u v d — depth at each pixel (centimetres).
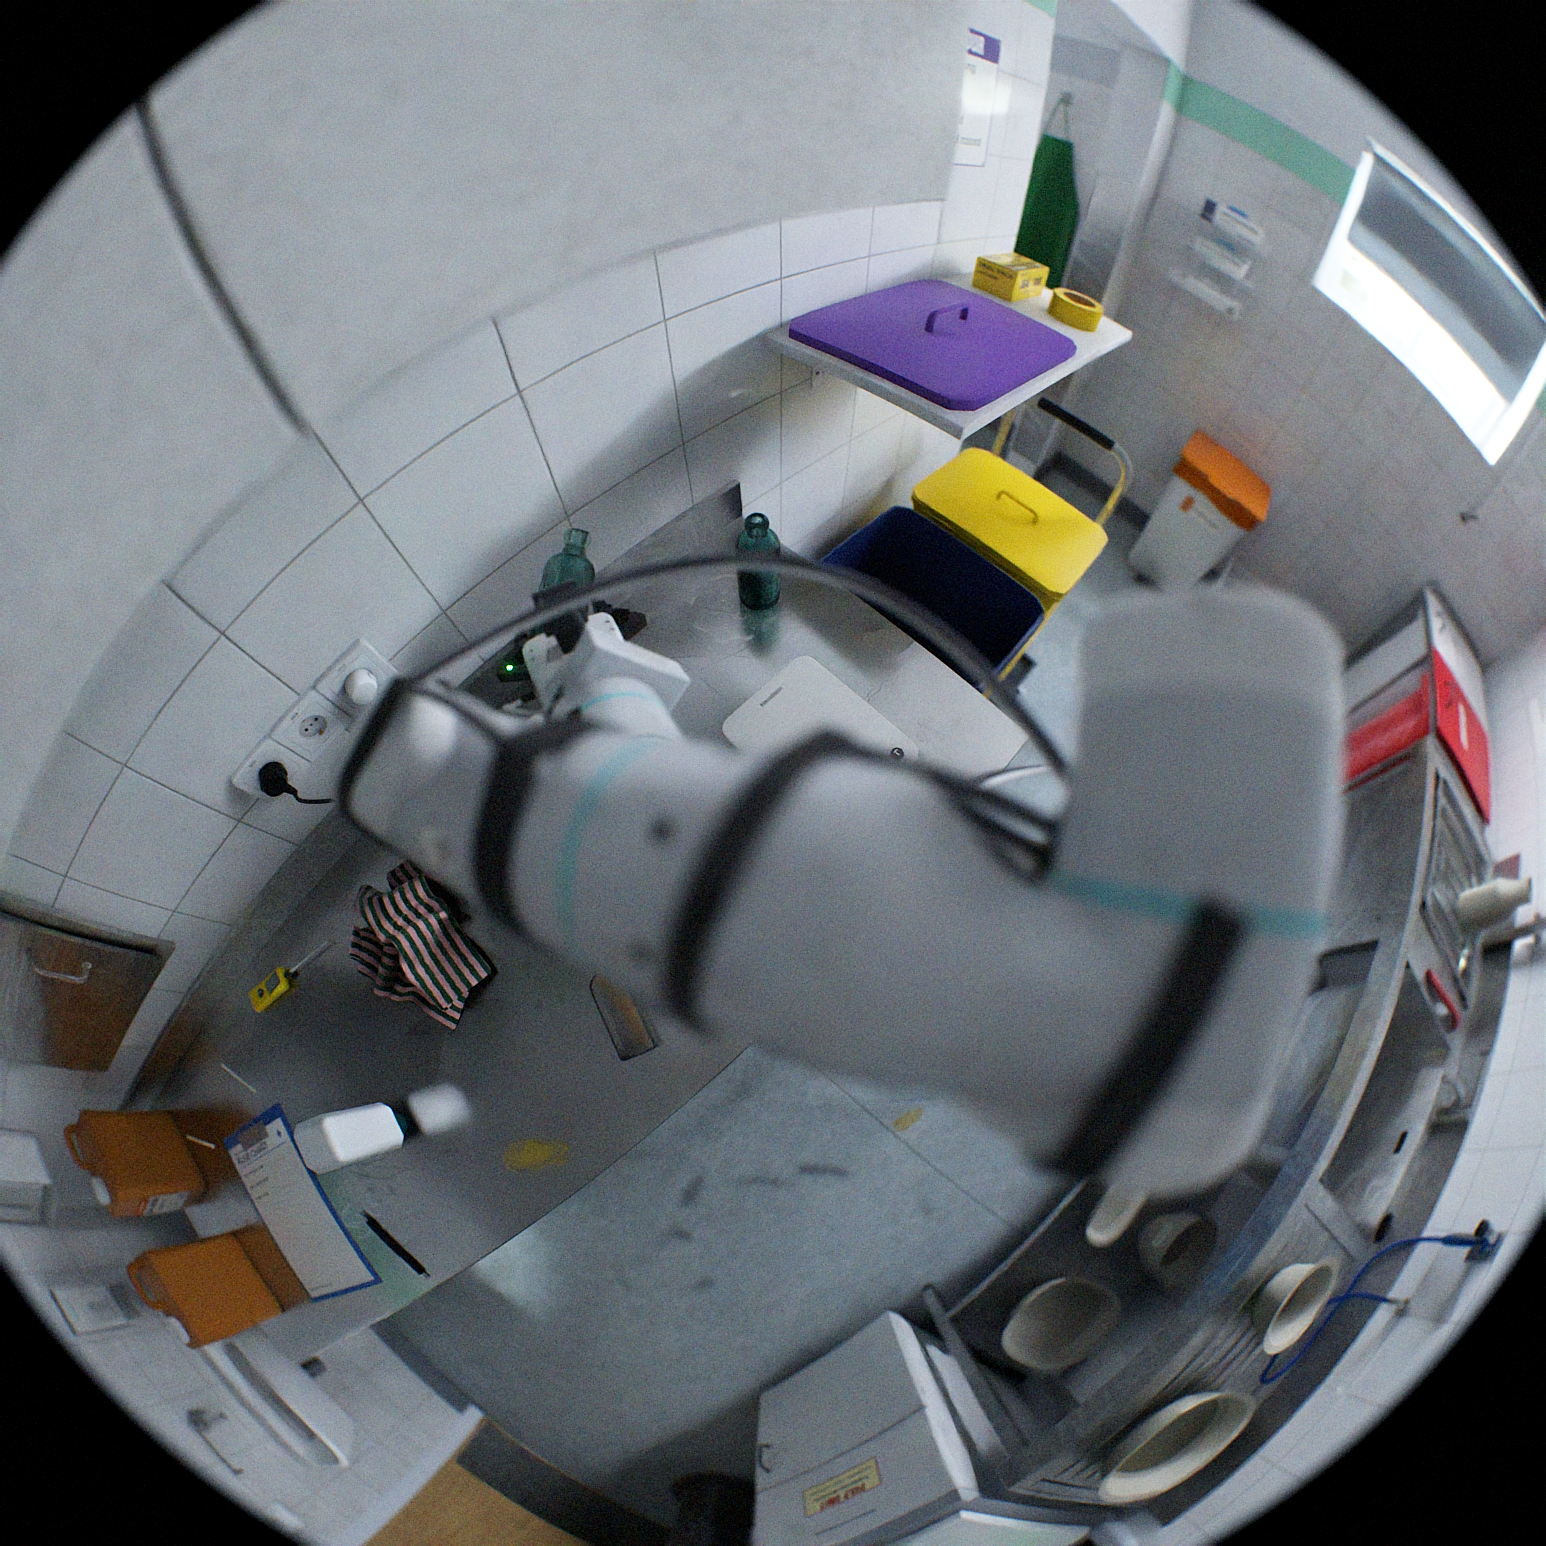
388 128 6.5
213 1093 53.1
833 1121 130.9
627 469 66.8
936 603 124.6
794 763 16.5
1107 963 12.2
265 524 35.0
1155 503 193.1
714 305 54.2
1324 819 9.5
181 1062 54.3
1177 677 12.0
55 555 7.1
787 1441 61.6
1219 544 153.2
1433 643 83.3
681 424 67.2
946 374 55.7
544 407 50.7
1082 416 191.0
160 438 8.9
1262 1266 37.0
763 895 14.3
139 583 11.3
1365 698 119.7
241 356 9.7
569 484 61.7
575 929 18.0
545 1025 61.4
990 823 19.9
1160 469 179.1
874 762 19.8
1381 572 113.4
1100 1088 11.2
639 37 7.7
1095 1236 90.6
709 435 72.5
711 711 76.6
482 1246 49.0
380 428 38.3
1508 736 60.8
